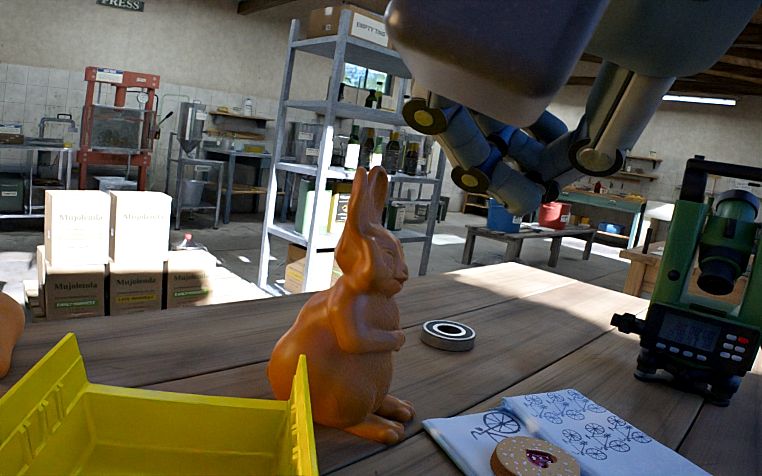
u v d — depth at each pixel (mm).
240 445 334
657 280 536
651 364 535
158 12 4654
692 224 507
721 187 6244
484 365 563
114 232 1828
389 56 2479
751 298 461
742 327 452
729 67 5292
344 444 372
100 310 1814
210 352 507
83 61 4280
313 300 402
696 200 524
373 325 375
